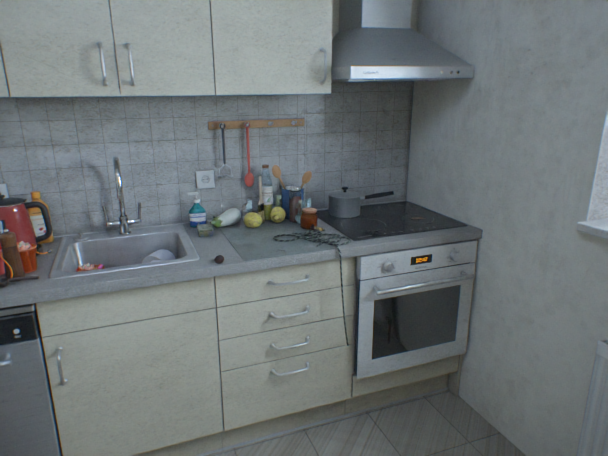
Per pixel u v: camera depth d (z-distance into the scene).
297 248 1.892
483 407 2.259
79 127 1.988
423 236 2.036
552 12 1.686
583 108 1.613
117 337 1.702
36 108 1.915
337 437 2.145
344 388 2.143
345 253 1.901
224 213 2.187
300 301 1.934
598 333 1.653
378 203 2.608
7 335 1.553
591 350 1.686
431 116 2.382
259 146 2.284
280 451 2.067
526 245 1.904
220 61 1.807
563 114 1.685
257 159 2.298
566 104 1.670
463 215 2.237
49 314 1.597
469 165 2.161
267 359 1.954
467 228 2.143
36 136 1.942
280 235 2.045
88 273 1.657
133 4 1.655
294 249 1.881
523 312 1.958
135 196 2.143
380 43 1.994
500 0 1.896
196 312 1.784
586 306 1.684
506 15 1.876
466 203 2.208
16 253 1.591
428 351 2.207
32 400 1.644
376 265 1.968
